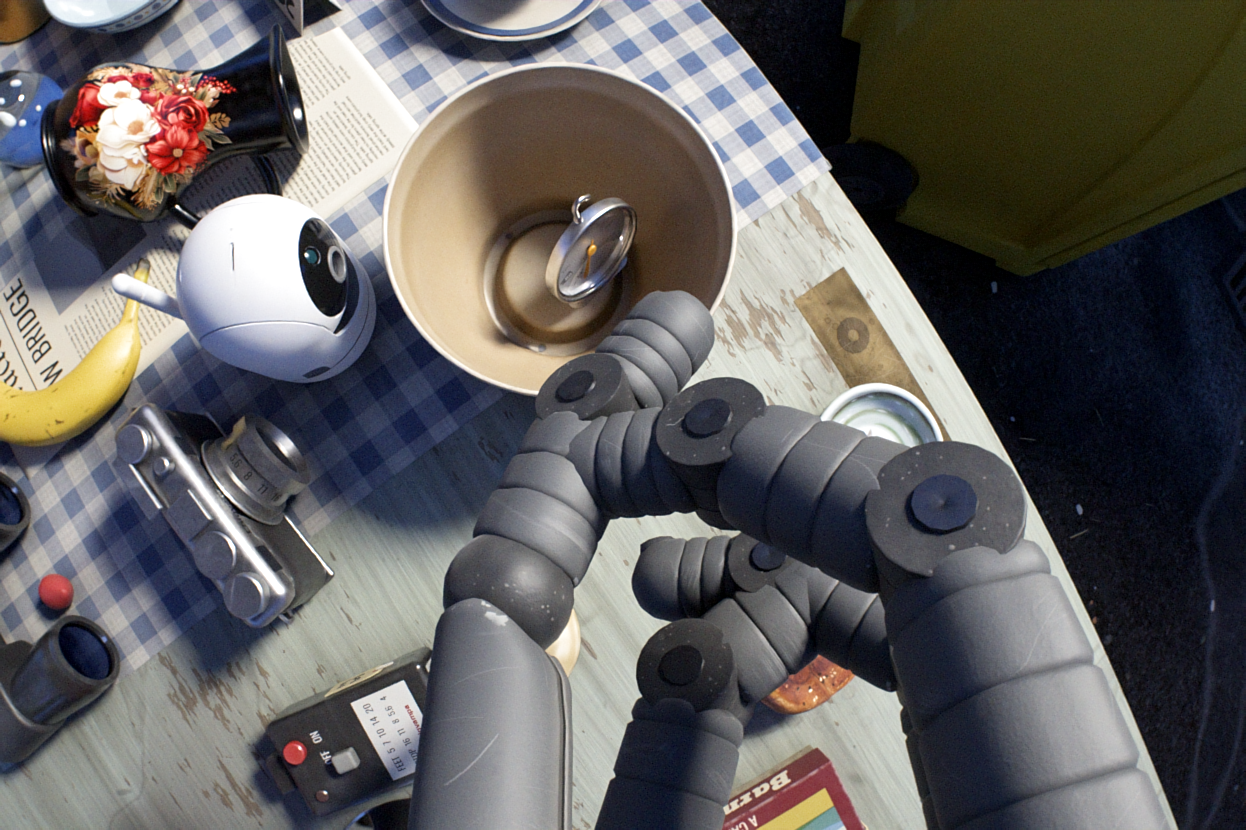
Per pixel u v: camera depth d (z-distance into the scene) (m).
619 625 0.366
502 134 0.325
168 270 0.366
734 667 0.097
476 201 0.349
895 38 0.856
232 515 0.291
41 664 0.289
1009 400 1.203
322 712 0.315
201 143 0.317
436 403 0.370
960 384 0.395
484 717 0.068
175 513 0.280
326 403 0.366
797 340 0.389
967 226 1.128
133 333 0.345
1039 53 0.676
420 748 0.070
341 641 0.353
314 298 0.266
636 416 0.095
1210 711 1.178
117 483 0.351
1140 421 1.227
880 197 1.109
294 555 0.321
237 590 0.274
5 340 0.352
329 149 0.380
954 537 0.059
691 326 0.110
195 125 0.309
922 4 0.815
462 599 0.083
